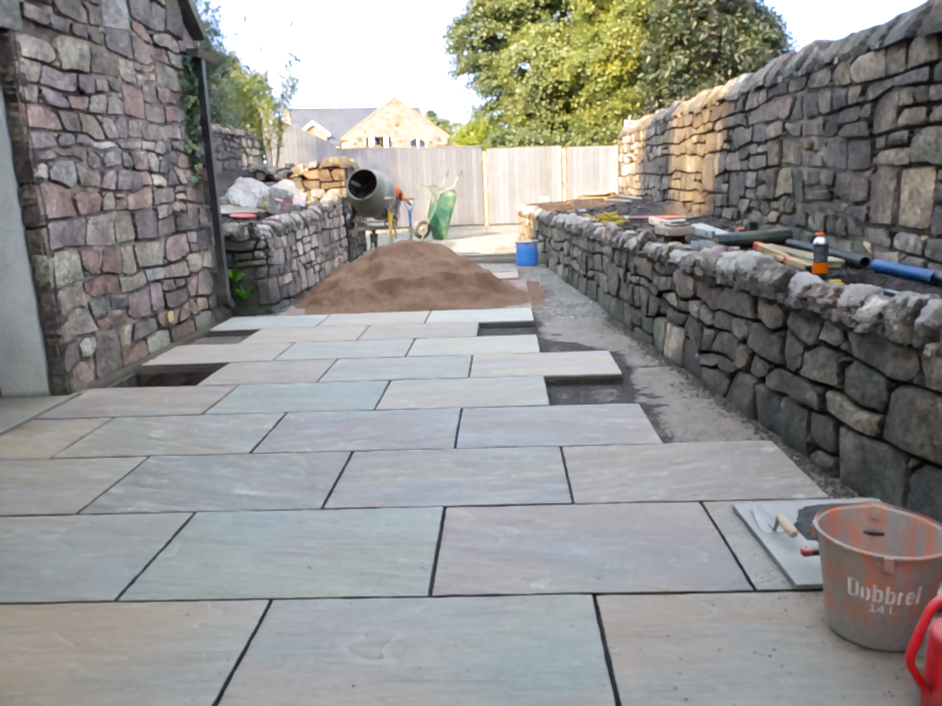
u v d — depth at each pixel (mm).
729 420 3789
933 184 3579
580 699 1722
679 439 3564
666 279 5107
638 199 10803
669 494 2800
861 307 2841
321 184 11177
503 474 3048
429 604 2132
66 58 4586
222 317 6997
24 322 4408
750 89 6111
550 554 2385
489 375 4593
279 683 1817
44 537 2639
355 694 1768
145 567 2423
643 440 3380
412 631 2007
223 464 3278
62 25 4555
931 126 3633
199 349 5675
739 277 3895
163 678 1850
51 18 4463
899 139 3825
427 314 6797
